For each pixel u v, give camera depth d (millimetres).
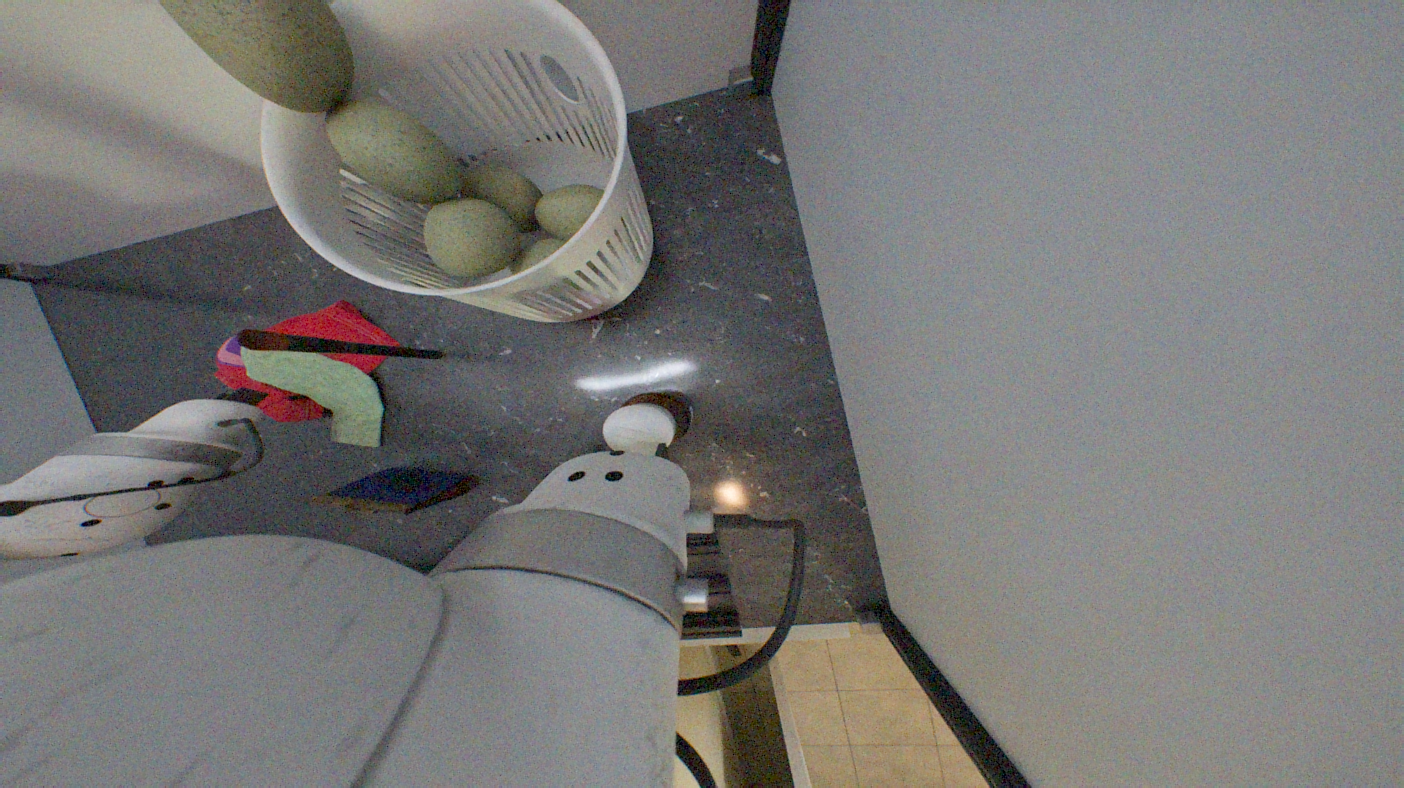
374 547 372
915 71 132
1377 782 68
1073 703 137
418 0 152
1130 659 110
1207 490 81
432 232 197
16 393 355
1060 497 119
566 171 270
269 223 338
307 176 176
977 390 143
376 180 173
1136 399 90
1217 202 69
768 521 108
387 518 365
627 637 59
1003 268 117
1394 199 52
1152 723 108
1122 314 88
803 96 224
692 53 244
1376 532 61
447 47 173
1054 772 158
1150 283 82
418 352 306
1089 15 80
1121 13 75
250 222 340
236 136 254
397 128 158
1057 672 141
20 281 373
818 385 298
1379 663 64
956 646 216
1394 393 56
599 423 325
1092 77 82
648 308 307
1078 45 83
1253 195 64
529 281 170
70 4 169
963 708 221
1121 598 108
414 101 248
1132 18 73
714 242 293
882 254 184
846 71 173
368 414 345
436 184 180
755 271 293
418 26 162
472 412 339
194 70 206
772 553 322
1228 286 70
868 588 316
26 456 351
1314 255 60
